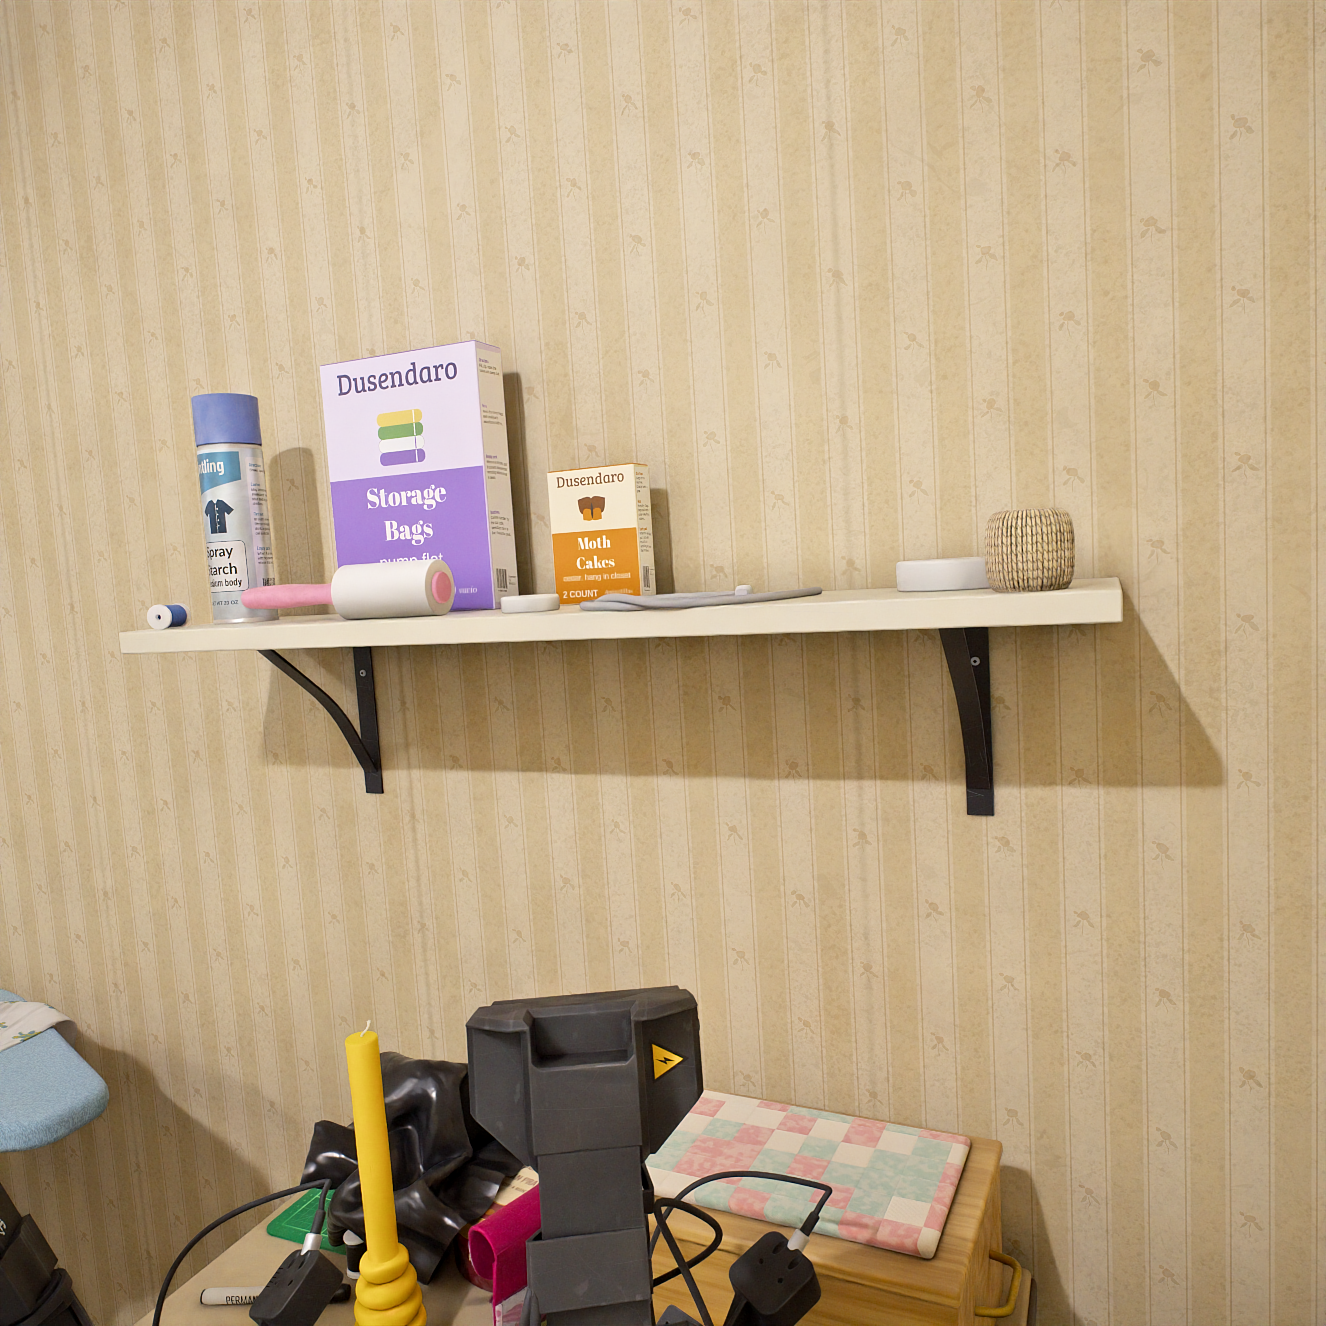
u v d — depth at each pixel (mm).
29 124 1305
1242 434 834
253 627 968
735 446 998
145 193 1245
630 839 1089
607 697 1081
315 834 1254
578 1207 404
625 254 1019
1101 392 870
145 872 1374
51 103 1287
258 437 1093
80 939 1439
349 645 927
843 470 960
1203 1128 903
